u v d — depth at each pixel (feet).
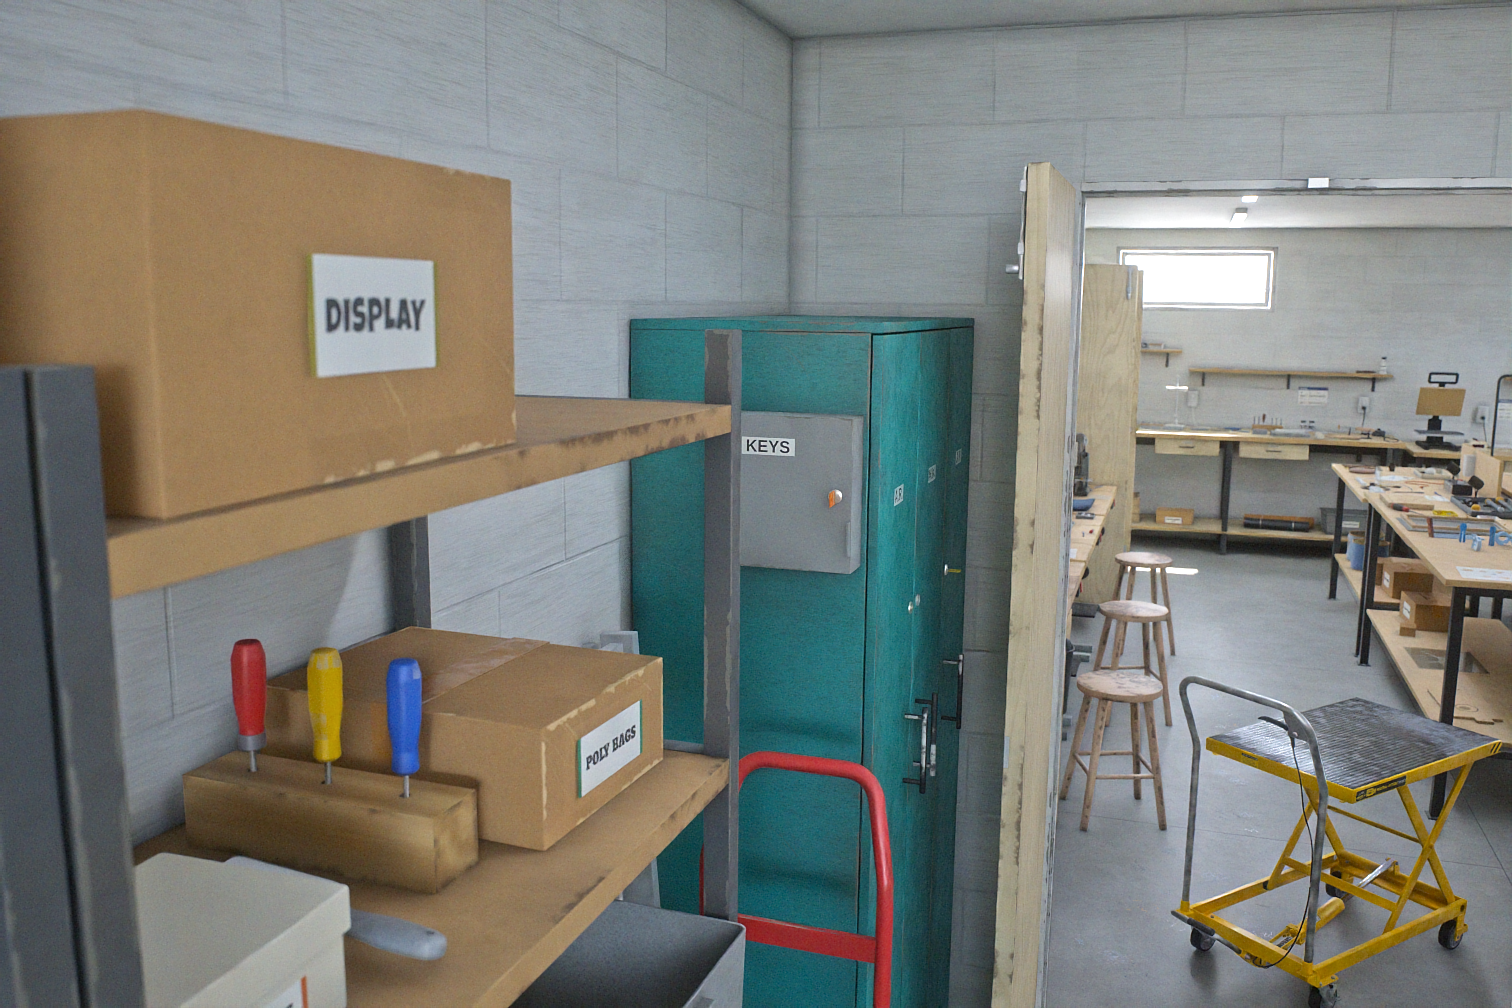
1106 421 24.352
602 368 6.720
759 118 8.848
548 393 6.168
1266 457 29.628
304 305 2.315
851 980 7.119
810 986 7.212
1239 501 31.907
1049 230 7.215
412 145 4.972
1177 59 8.589
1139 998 10.801
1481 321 29.475
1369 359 30.415
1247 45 8.430
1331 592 25.749
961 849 9.955
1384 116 8.217
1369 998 10.778
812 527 6.558
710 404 4.395
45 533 1.759
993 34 8.970
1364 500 21.032
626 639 6.590
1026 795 7.897
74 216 1.984
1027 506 7.367
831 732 6.937
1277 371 30.645
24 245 2.022
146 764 3.846
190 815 3.780
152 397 1.985
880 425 6.597
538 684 4.176
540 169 5.955
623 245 6.873
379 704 3.945
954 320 8.450
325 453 2.407
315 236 2.335
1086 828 14.264
